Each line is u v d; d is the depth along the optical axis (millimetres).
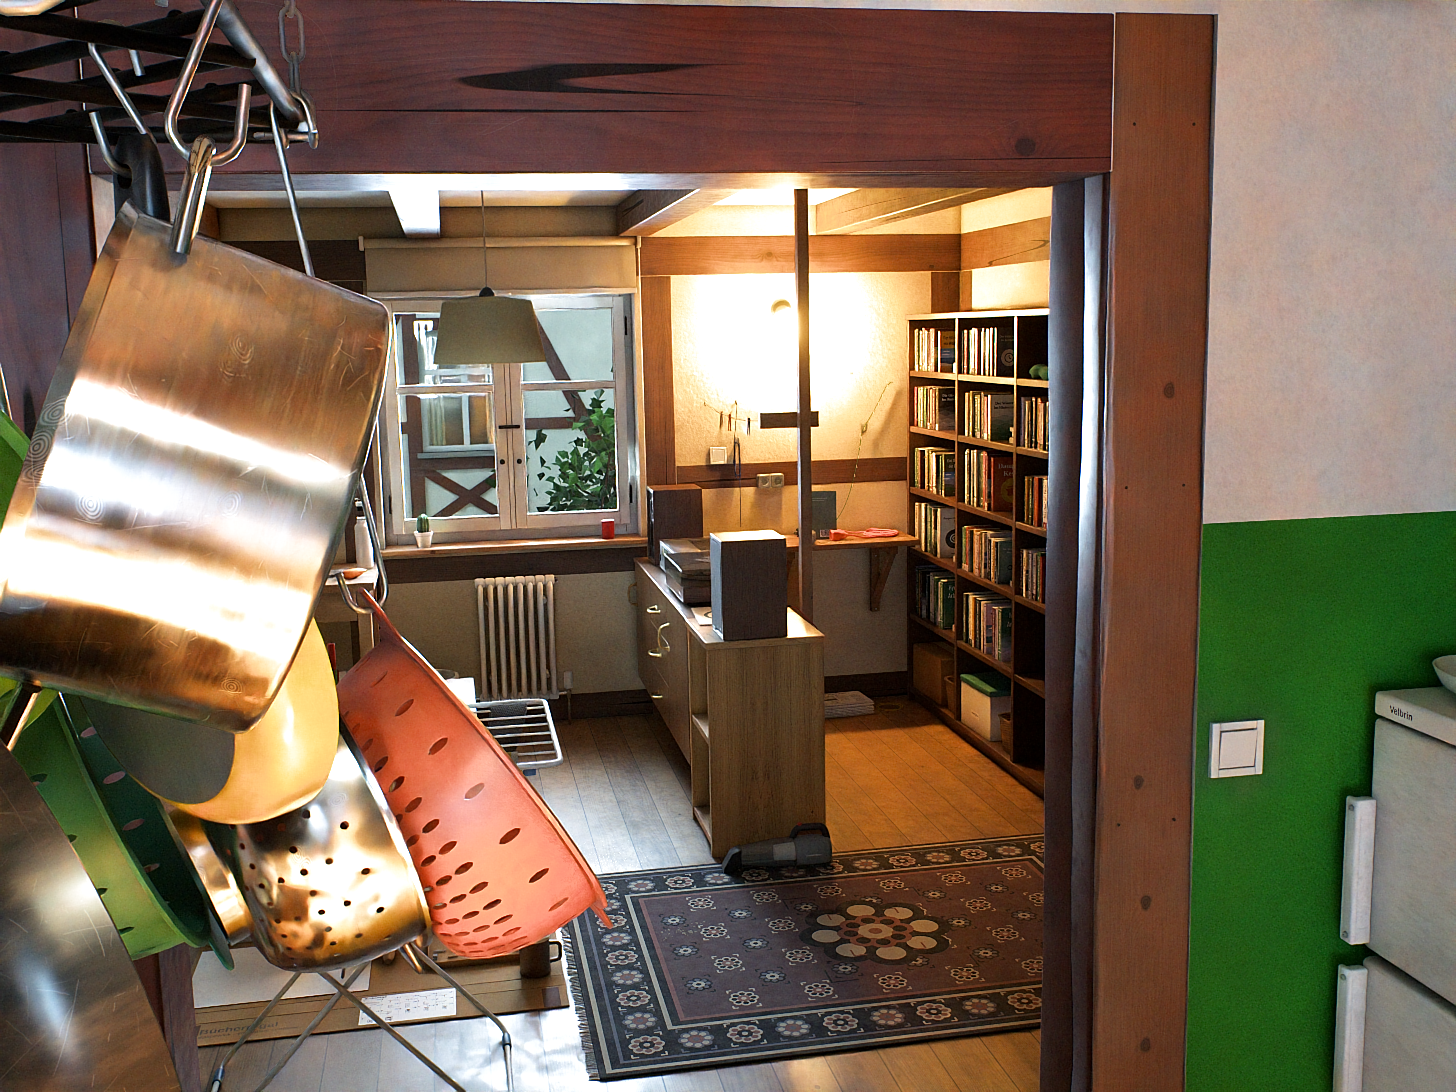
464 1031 3748
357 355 543
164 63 799
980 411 5917
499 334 3974
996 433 5792
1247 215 1881
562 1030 3742
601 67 1695
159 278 516
